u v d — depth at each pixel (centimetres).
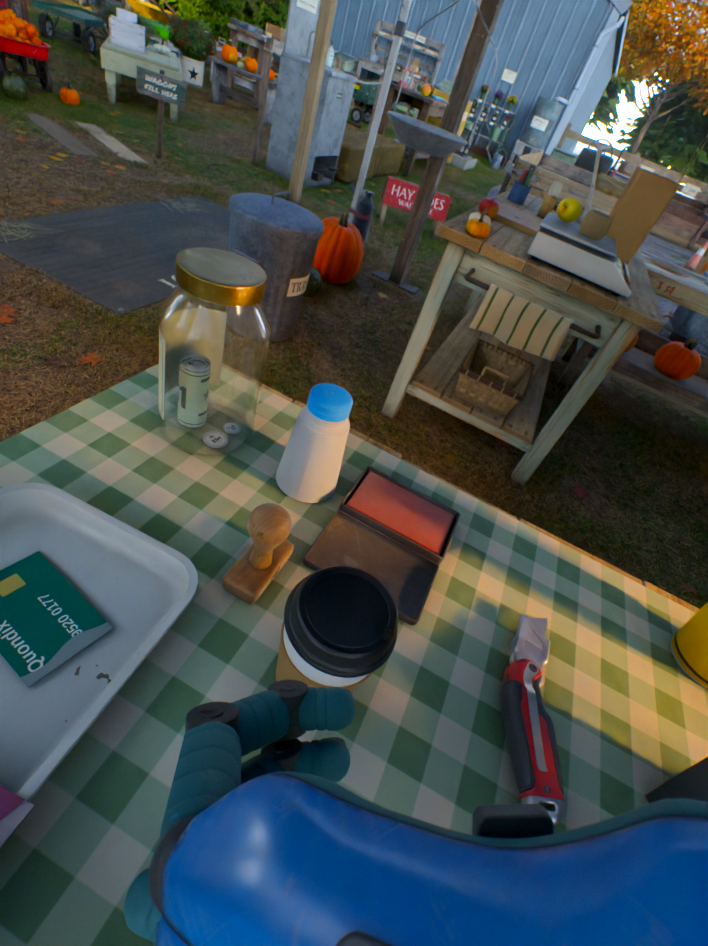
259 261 189.7
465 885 7.1
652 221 159.7
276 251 187.1
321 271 275.4
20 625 30.0
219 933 7.8
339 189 470.6
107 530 35.8
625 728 37.7
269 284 196.7
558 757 32.6
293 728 16.0
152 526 38.6
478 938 6.4
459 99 251.9
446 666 37.1
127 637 31.7
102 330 185.1
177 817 10.3
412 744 32.1
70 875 23.0
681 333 386.8
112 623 32.0
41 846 23.5
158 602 34.0
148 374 52.6
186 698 30.1
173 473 43.3
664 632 46.8
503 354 203.8
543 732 33.2
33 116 357.0
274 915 7.4
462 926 6.6
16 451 40.1
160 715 29.0
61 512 36.4
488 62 1036.9
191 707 29.9
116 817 25.0
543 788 30.7
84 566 34.4
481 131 1107.5
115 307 200.0
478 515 51.5
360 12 1077.3
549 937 6.1
